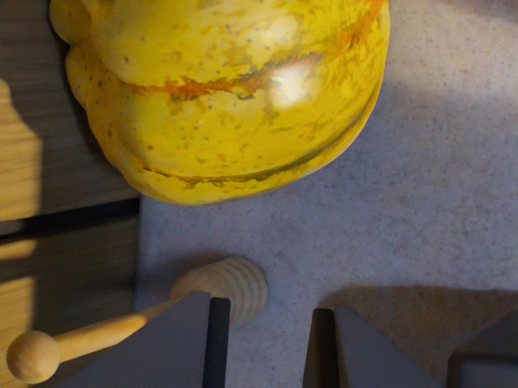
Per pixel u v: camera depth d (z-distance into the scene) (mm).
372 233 366
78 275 379
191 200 320
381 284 366
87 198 378
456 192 353
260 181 319
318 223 374
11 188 345
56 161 362
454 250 355
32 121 349
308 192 374
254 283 377
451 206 354
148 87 294
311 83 299
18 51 340
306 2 291
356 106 315
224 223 389
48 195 360
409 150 359
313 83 299
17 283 353
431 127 355
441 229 356
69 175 368
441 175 355
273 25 288
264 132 300
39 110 352
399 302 364
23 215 351
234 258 385
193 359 104
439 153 355
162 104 294
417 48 355
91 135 376
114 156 335
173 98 293
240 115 295
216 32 284
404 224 361
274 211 380
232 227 387
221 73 289
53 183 362
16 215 348
